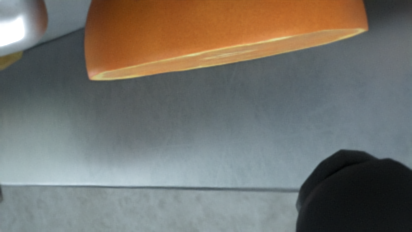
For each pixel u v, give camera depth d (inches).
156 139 13.61
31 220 21.72
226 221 13.56
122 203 16.82
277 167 10.91
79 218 18.90
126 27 7.04
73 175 16.91
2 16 6.63
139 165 14.31
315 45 8.96
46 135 17.78
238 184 11.78
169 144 13.27
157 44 6.83
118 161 14.99
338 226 2.57
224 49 6.82
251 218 12.92
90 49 7.54
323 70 9.79
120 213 16.98
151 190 15.63
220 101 11.78
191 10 6.74
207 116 12.15
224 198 13.48
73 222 19.26
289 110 10.47
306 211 2.72
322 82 9.84
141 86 13.72
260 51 8.45
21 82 18.48
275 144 10.86
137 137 14.18
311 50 9.91
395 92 8.88
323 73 9.80
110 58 7.21
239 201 13.12
